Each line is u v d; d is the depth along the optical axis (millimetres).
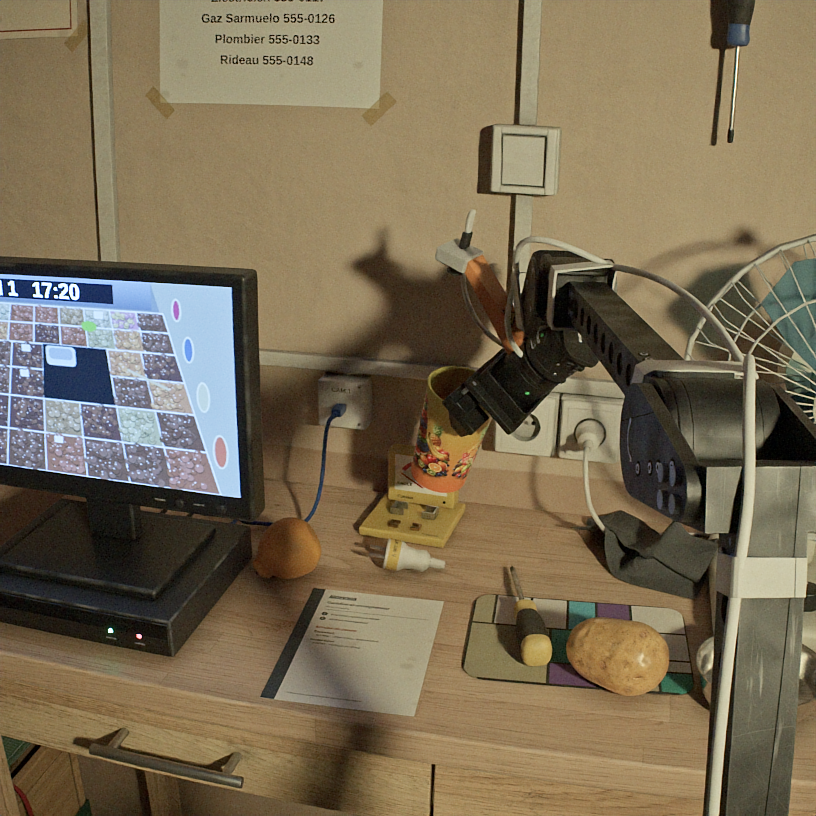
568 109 1134
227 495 980
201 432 962
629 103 1116
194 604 999
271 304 1300
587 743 859
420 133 1181
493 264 1218
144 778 1665
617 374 676
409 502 1294
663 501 461
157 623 944
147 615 951
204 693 913
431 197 1206
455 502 1283
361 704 907
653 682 891
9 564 1009
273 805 1616
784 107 1078
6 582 995
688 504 433
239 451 960
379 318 1274
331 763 937
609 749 851
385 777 928
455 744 865
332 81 1180
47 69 1255
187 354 936
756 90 1078
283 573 1099
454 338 1262
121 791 1692
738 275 938
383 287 1259
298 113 1204
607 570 1160
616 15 1085
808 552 1102
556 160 1129
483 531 1250
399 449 1276
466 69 1143
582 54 1109
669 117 1111
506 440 1250
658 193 1145
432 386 1095
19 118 1288
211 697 910
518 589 1085
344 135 1202
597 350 740
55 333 961
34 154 1302
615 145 1137
